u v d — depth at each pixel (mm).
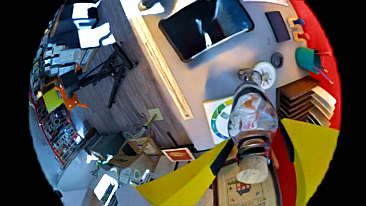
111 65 1093
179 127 1468
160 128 1565
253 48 211
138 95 1353
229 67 255
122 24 891
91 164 1754
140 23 230
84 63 1139
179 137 1573
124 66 1032
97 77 858
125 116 1639
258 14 155
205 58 258
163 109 1372
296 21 84
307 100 154
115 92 1292
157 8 205
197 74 284
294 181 228
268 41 186
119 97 1459
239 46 221
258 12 151
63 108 2540
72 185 737
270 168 394
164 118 1445
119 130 1929
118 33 958
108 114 1768
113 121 1831
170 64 286
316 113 128
